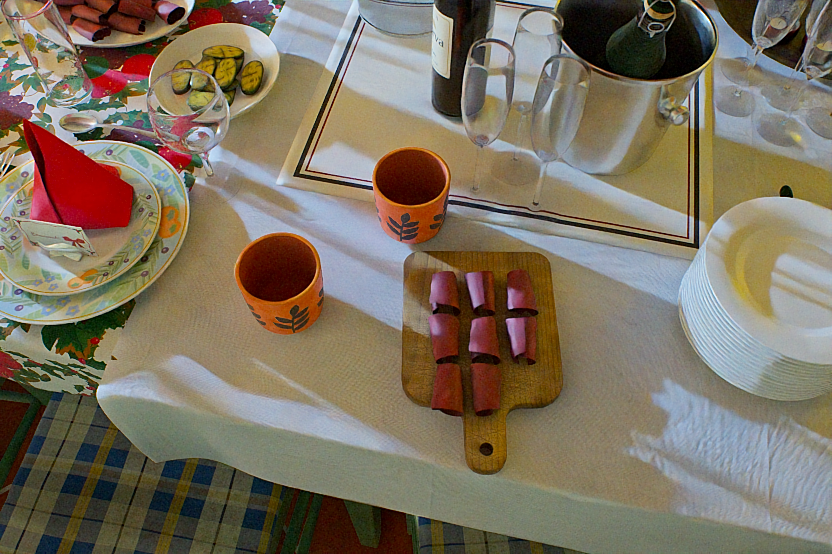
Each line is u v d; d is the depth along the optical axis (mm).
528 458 719
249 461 845
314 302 752
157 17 1075
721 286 710
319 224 873
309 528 1291
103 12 1049
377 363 774
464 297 801
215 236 861
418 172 855
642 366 774
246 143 942
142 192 870
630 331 797
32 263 818
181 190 873
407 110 977
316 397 753
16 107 979
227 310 807
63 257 829
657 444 727
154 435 843
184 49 1025
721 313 700
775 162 934
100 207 826
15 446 1235
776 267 735
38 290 791
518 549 928
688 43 847
